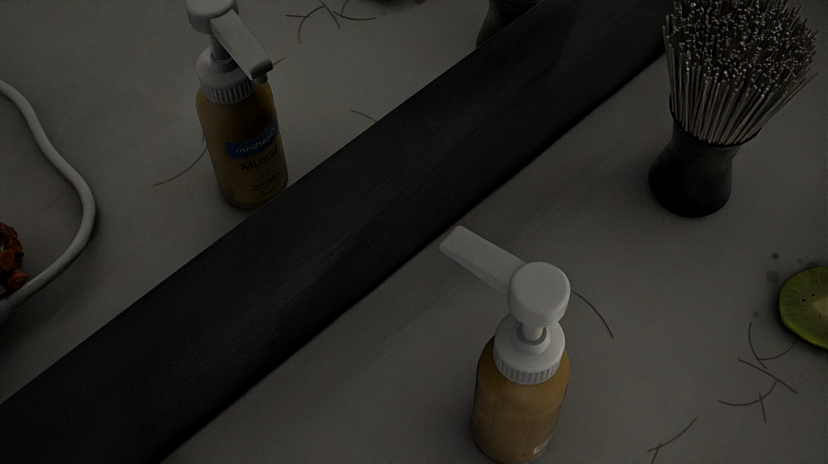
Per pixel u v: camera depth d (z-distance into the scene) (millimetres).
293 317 503
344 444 501
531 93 531
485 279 392
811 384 513
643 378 517
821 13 643
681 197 553
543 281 382
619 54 582
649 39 600
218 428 506
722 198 558
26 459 411
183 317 429
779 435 500
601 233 561
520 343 410
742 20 477
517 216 567
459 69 460
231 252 423
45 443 414
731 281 544
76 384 403
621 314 535
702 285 544
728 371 518
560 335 417
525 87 521
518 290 379
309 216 450
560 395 435
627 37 574
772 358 521
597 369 520
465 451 499
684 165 539
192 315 433
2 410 377
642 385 515
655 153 588
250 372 509
